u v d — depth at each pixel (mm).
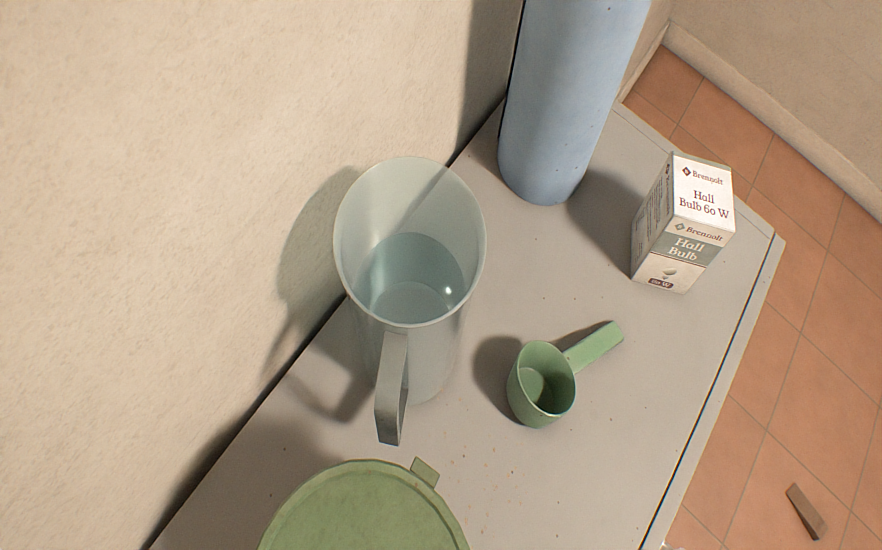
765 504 1316
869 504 1316
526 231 641
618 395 567
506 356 579
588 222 650
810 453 1370
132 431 402
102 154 264
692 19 1807
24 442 307
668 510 524
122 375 361
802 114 1703
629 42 477
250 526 502
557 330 593
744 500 1319
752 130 1802
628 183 675
